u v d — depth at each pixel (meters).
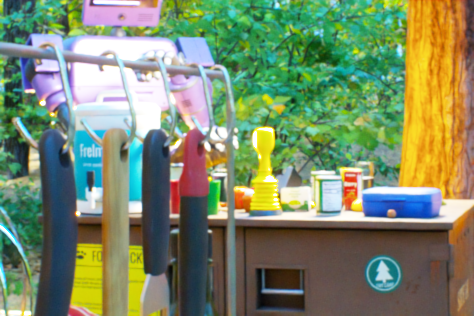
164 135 0.561
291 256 2.892
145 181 0.552
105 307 0.503
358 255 2.831
